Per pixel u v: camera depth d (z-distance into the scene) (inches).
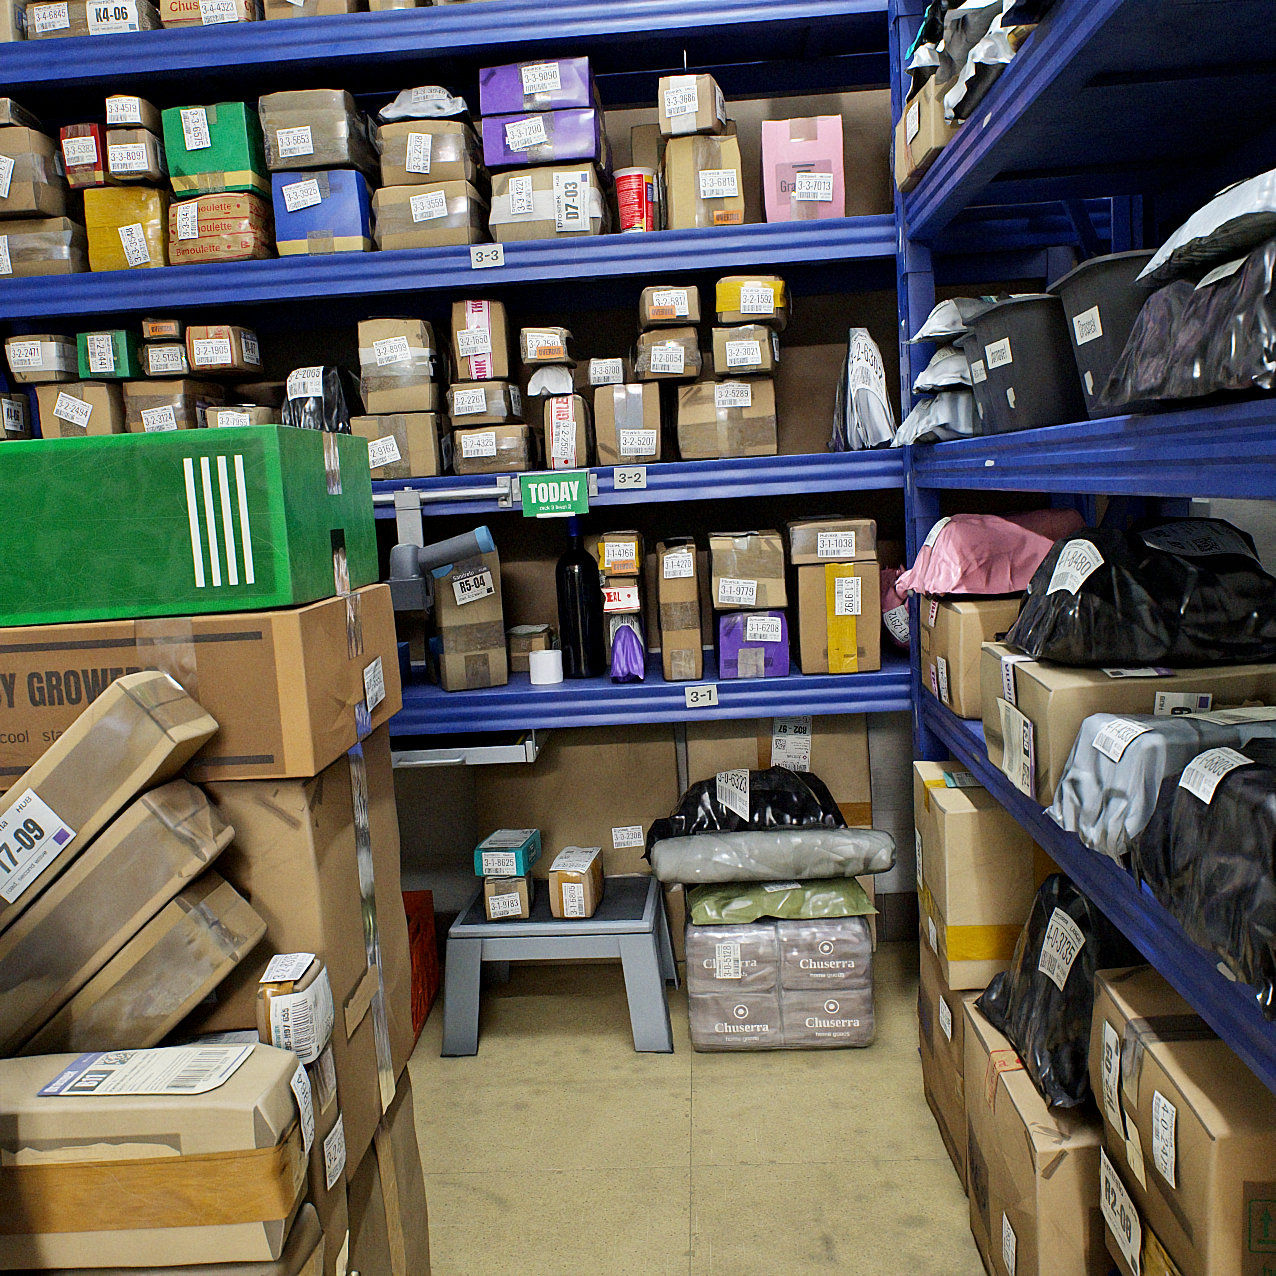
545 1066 80.97
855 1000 80.03
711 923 81.05
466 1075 80.39
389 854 48.40
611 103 87.78
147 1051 34.76
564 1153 70.26
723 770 95.52
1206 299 29.98
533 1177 68.00
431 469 77.74
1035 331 46.84
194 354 77.86
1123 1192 40.72
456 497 76.55
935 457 66.48
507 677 82.32
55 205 78.92
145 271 77.00
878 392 77.70
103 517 37.98
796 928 80.28
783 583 78.14
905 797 97.37
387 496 76.77
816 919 81.61
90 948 35.91
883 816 97.65
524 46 75.24
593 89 76.44
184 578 38.16
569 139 75.59
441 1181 68.16
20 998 36.17
